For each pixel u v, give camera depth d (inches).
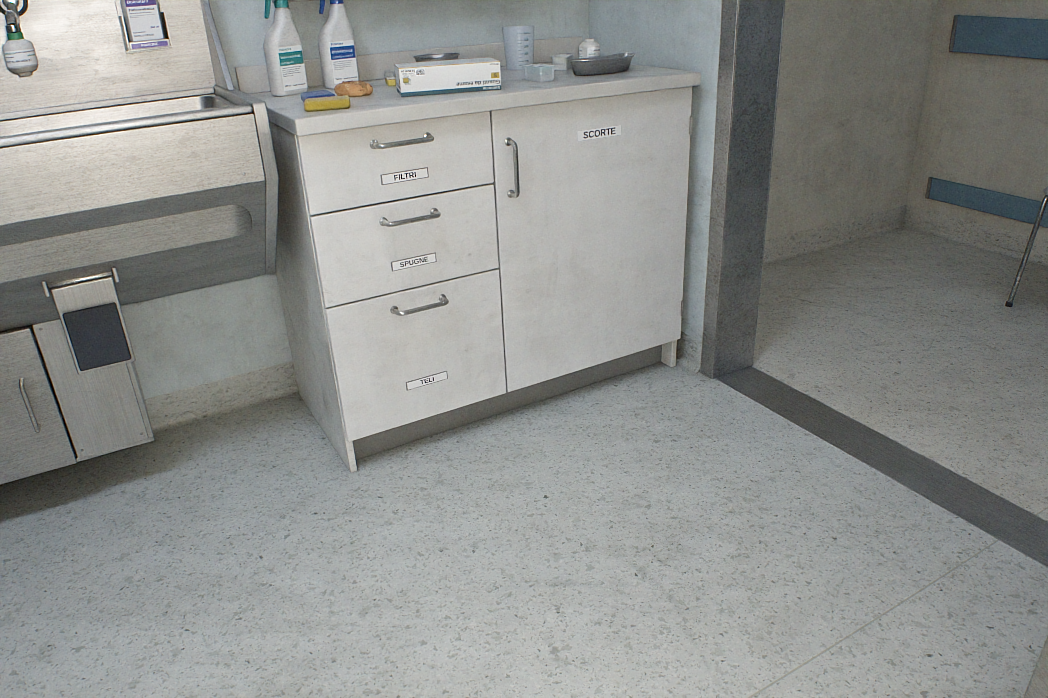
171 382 86.80
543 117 73.70
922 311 109.07
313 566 65.79
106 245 60.31
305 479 77.61
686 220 90.36
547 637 57.68
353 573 64.84
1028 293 113.65
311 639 58.27
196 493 76.02
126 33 66.87
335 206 66.64
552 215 78.36
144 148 57.63
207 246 67.42
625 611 59.75
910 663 53.68
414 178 69.31
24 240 56.91
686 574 63.17
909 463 75.65
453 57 82.17
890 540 65.63
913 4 125.58
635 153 80.75
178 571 65.65
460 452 81.06
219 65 70.71
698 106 83.65
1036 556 62.63
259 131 61.46
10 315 63.70
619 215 82.68
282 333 91.47
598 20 94.94
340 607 61.27
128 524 71.79
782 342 101.72
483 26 90.01
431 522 70.69
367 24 83.29
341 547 67.94
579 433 83.50
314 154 64.07
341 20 77.32
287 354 92.76
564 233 79.92
